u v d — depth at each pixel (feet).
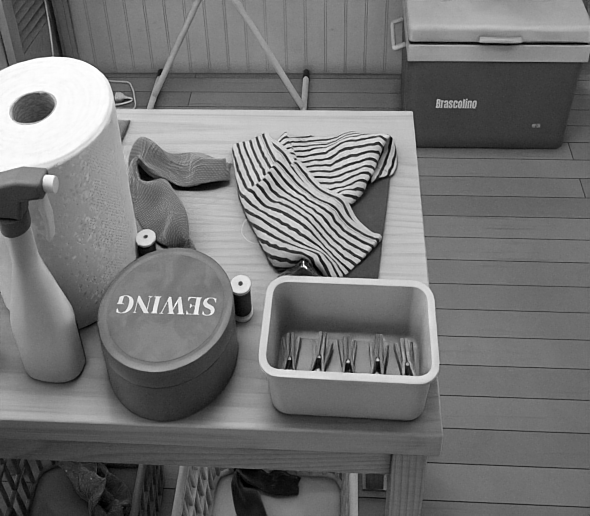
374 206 3.568
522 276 7.090
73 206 2.821
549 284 7.011
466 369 6.399
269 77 9.522
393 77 9.420
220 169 3.718
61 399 2.913
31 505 5.684
